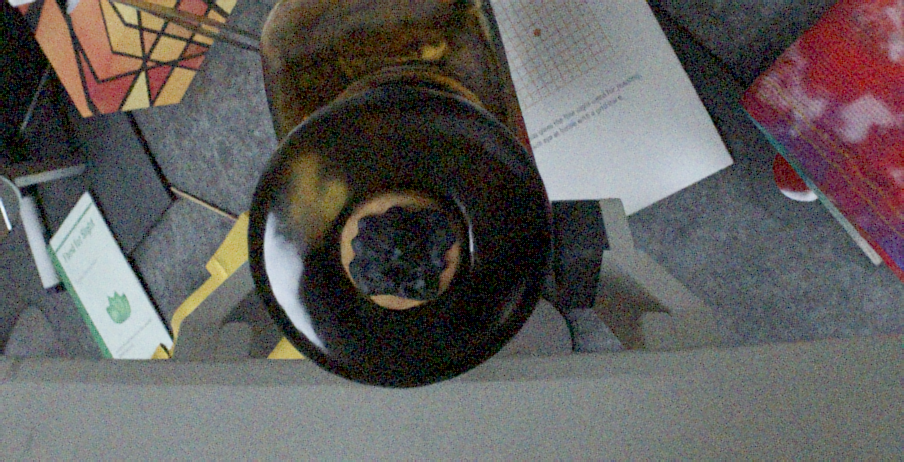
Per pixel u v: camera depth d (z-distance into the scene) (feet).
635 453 0.365
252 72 1.510
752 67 1.027
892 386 0.387
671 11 1.067
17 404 0.379
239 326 0.452
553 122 1.170
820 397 0.384
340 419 0.378
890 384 0.388
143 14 1.329
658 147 1.100
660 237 1.153
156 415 0.378
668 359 0.406
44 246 2.031
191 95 1.620
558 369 0.401
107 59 1.364
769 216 1.060
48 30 1.457
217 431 0.372
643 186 1.124
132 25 1.332
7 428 0.368
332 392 0.389
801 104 0.957
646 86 1.089
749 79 1.033
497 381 0.394
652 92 1.086
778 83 0.960
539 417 0.379
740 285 1.103
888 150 0.929
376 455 0.365
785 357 0.404
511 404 0.385
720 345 0.418
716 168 1.066
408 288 0.214
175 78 1.562
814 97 0.948
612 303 0.516
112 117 1.759
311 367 0.403
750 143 1.039
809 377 0.393
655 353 0.410
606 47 1.104
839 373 0.394
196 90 1.608
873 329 1.013
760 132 1.029
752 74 1.029
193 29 1.349
